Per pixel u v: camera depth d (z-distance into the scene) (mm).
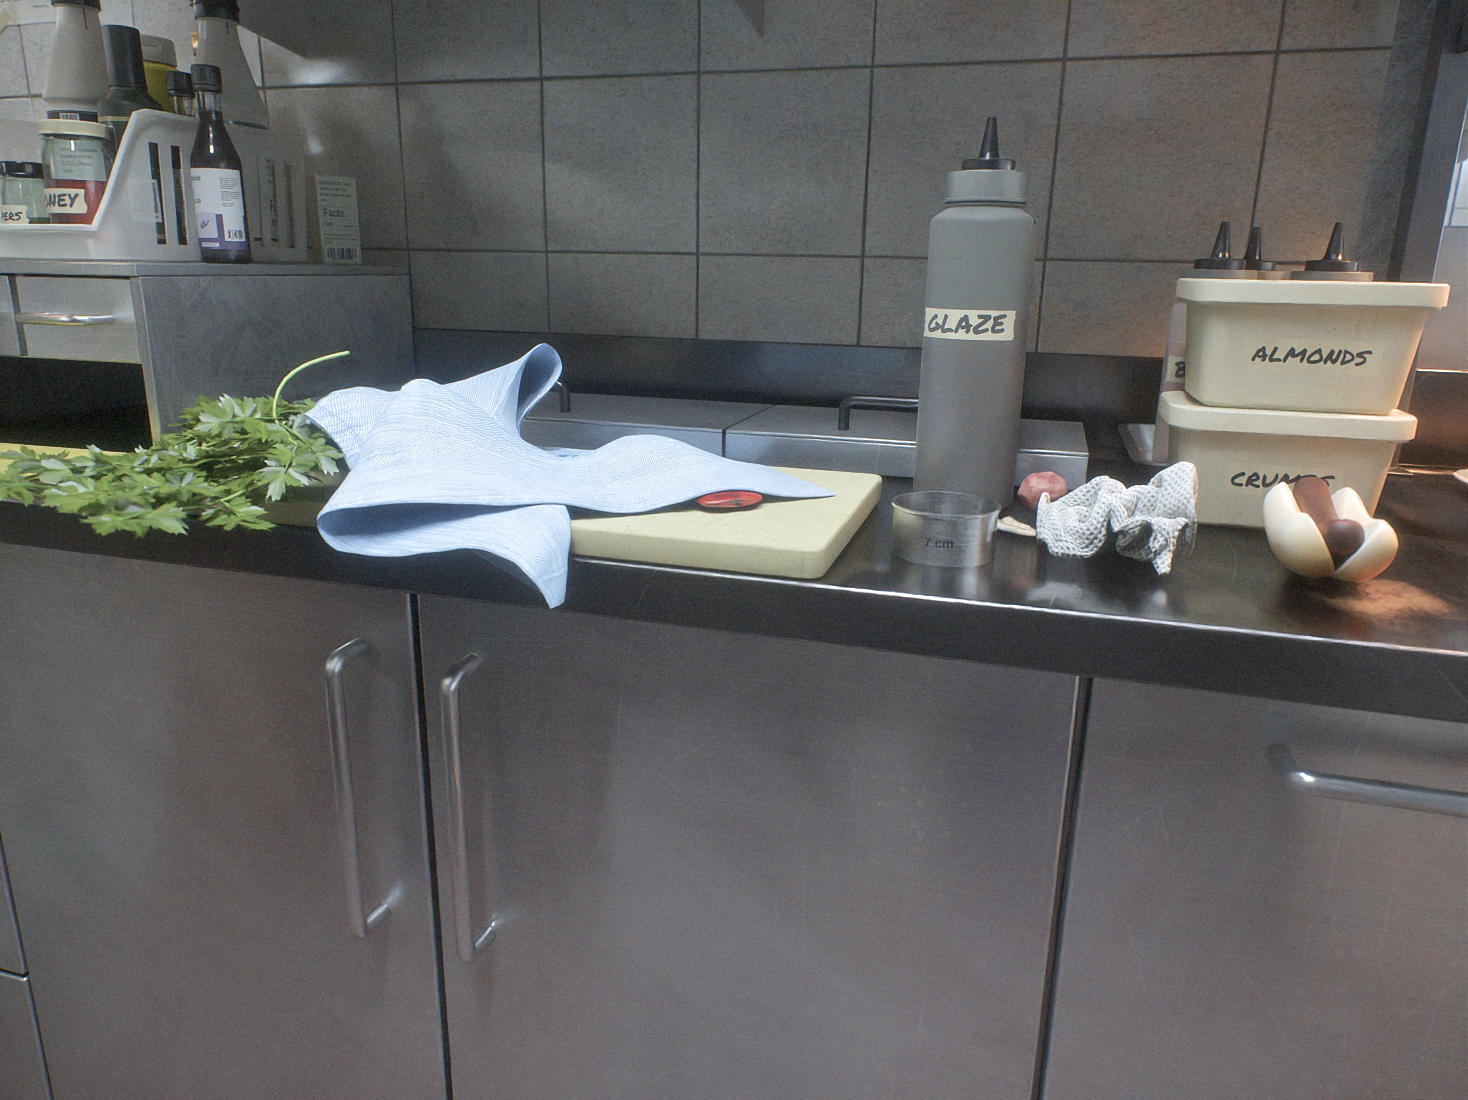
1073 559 678
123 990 976
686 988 778
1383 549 587
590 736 745
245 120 1131
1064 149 1071
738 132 1165
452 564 687
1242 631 551
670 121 1184
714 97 1162
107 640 863
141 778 894
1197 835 632
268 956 905
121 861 929
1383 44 969
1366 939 618
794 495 741
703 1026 783
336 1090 923
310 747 827
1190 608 583
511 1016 838
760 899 738
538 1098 853
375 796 820
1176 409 753
